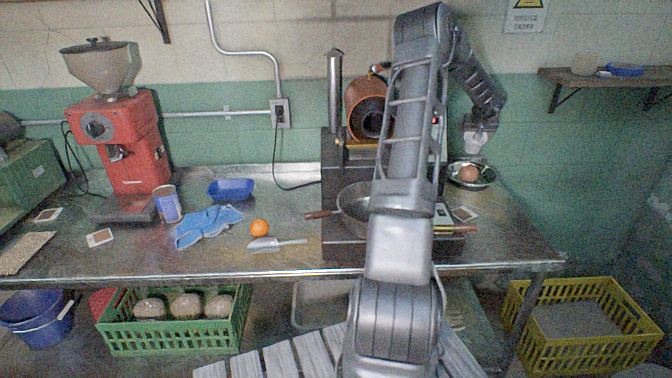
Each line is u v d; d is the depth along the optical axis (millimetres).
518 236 1104
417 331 514
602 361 1502
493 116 1162
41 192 1309
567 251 1815
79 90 1322
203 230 1153
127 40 1238
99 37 1230
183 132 1422
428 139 605
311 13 1212
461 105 1397
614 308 1671
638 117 1442
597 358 1489
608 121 1448
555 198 1641
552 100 1386
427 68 665
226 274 995
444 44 668
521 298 1596
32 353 1406
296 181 1429
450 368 722
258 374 720
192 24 1218
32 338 1368
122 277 992
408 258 552
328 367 730
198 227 1143
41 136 1412
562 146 1502
